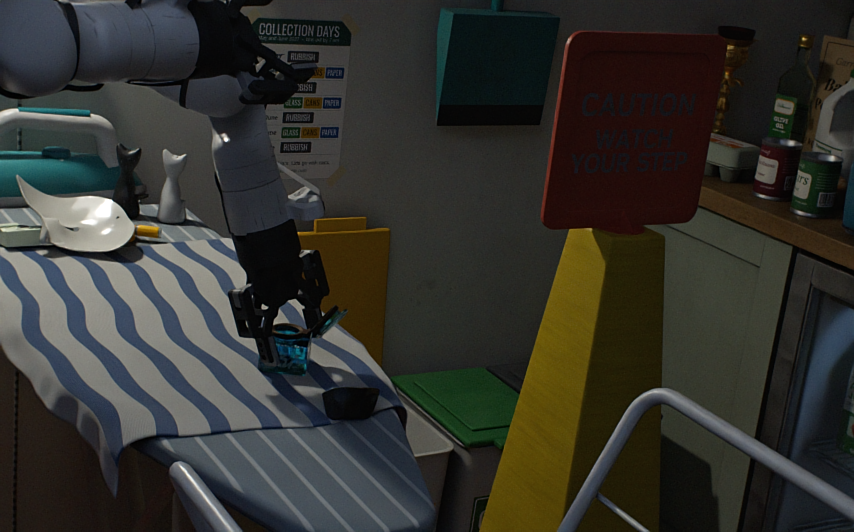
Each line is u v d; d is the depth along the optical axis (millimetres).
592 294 1797
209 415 1501
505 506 1947
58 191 2195
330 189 2644
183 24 1240
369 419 1540
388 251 2701
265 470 1394
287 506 1328
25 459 2513
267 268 1592
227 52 1285
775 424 2643
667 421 2920
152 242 2062
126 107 2395
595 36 1706
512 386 2802
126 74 1212
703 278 2797
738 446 1231
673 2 2909
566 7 2780
